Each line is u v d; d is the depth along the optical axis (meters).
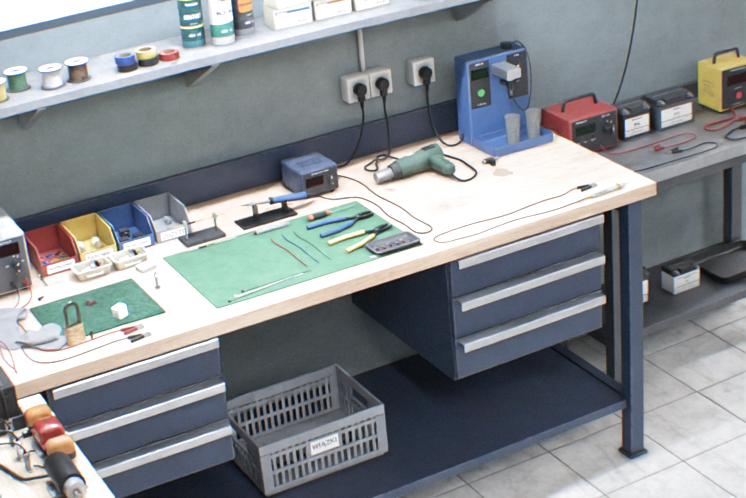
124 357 3.714
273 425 4.626
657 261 5.527
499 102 4.729
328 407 4.704
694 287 5.248
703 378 5.120
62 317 3.889
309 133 4.658
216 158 4.532
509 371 4.879
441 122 4.834
